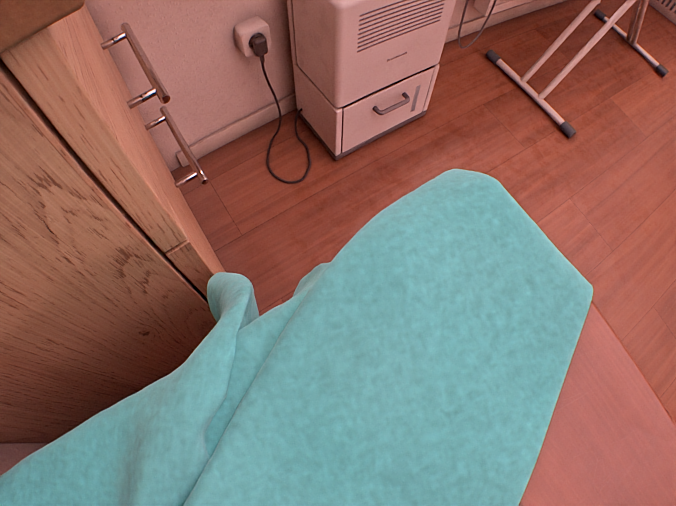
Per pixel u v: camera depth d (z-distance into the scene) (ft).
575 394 0.592
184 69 2.766
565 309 0.637
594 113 3.978
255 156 3.645
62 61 0.382
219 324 0.631
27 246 0.558
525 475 0.541
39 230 0.552
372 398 0.563
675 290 3.259
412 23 2.594
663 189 3.660
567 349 0.614
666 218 3.534
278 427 0.548
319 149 3.681
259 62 3.135
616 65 4.315
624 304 3.206
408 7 2.431
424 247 0.651
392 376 0.577
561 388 0.596
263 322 0.621
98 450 0.541
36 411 1.035
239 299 0.690
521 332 0.623
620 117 3.985
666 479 0.536
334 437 0.544
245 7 2.612
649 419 0.574
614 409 0.582
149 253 0.790
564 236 3.425
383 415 0.558
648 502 0.524
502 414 0.570
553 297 0.644
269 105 3.624
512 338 0.620
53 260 0.623
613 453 0.556
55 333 0.796
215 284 0.860
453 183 0.744
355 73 2.738
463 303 0.637
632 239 3.435
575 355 0.615
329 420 0.553
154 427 0.513
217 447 0.528
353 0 2.171
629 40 4.441
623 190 3.628
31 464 0.527
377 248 0.640
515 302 0.641
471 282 0.650
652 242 3.431
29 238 0.549
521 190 3.580
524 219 0.692
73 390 1.081
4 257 0.540
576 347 0.619
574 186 3.618
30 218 0.522
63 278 0.677
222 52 2.840
